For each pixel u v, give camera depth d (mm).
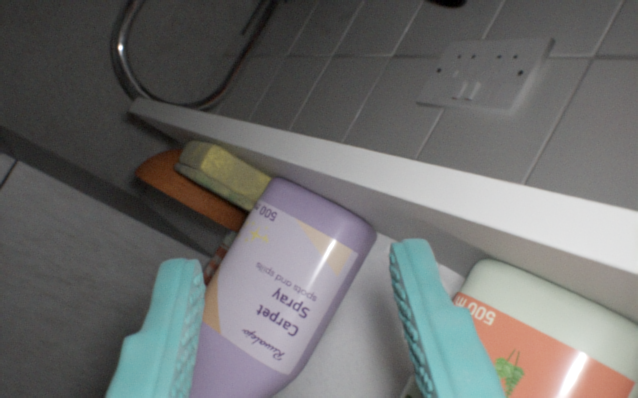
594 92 544
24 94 1179
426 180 252
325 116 880
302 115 933
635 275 172
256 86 1118
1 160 722
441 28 768
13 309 762
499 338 253
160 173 575
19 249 750
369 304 424
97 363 828
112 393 138
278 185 434
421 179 255
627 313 230
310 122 904
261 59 1162
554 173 535
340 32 970
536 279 255
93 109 1245
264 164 427
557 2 634
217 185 473
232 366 406
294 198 423
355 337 421
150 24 1265
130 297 832
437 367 138
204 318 425
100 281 807
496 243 239
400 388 413
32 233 754
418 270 170
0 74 1152
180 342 153
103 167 1279
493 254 267
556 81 584
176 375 146
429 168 254
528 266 249
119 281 820
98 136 1261
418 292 162
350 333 424
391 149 726
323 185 360
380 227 408
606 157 504
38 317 778
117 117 1271
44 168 808
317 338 419
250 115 1077
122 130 1282
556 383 236
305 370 434
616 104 521
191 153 510
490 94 629
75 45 1204
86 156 1258
